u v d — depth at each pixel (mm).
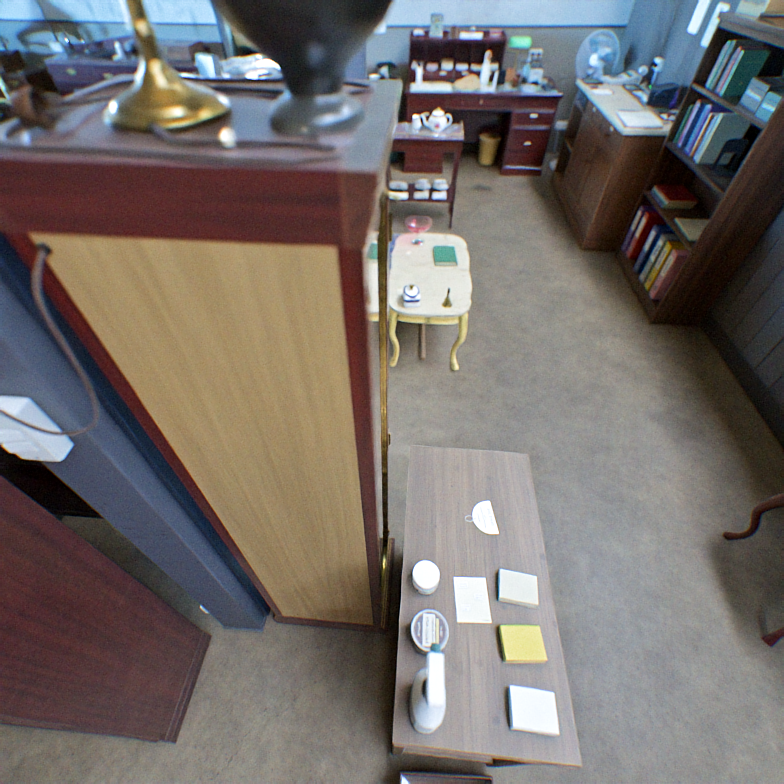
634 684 1498
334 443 695
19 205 430
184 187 400
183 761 1367
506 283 3229
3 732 1423
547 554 1810
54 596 876
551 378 2531
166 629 1305
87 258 471
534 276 3293
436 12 4321
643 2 3964
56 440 668
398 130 3438
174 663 1366
